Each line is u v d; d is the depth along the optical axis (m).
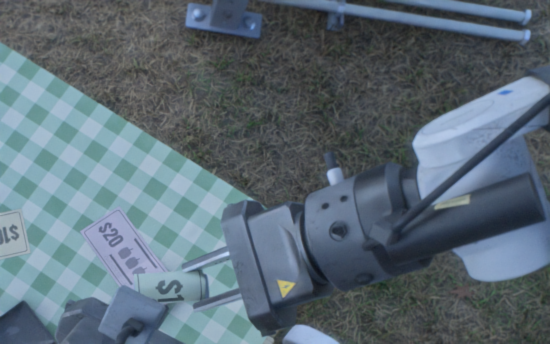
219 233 0.923
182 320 0.903
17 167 0.944
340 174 0.539
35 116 0.957
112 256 0.919
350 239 0.507
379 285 1.677
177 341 0.542
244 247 0.578
